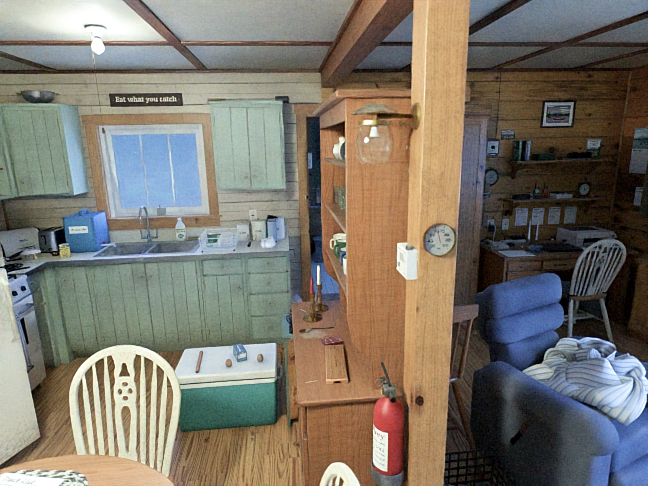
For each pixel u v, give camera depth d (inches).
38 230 147.59
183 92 146.69
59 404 118.02
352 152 54.69
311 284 87.45
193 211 159.95
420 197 48.18
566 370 84.93
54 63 129.80
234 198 156.94
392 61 137.87
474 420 94.18
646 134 155.59
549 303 98.15
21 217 150.66
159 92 145.89
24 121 132.16
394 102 53.78
